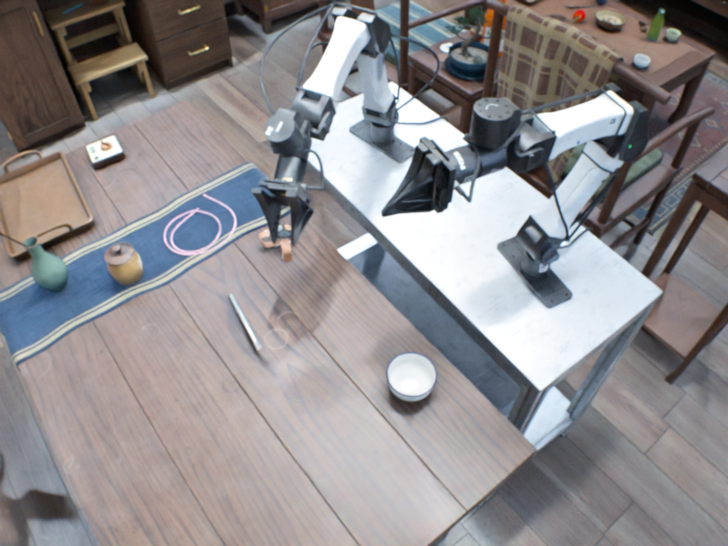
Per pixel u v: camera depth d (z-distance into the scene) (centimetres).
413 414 108.9
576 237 133.0
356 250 212.6
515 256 129.0
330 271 130.5
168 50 284.8
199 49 295.7
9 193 147.4
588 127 93.4
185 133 162.4
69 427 106.9
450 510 97.5
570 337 116.8
